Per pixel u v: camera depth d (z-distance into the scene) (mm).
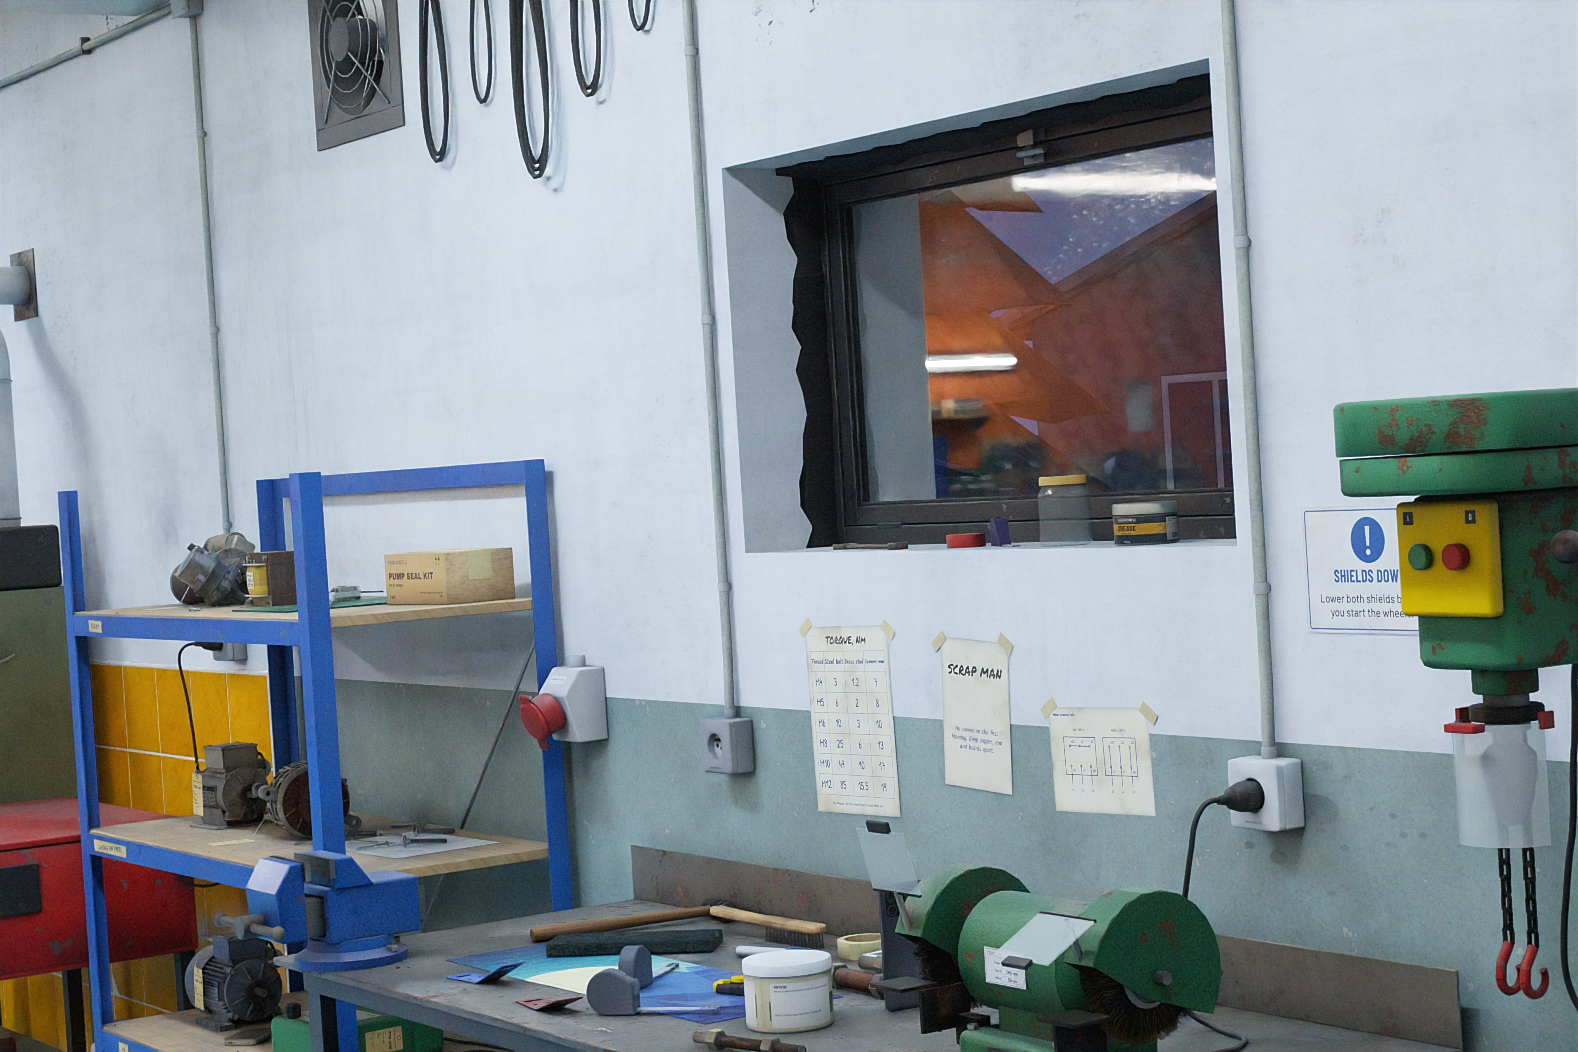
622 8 4529
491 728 5064
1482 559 2462
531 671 4926
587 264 4674
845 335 4373
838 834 4172
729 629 4366
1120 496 3859
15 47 6908
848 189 4341
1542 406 2422
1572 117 2957
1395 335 3185
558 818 4803
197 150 6008
